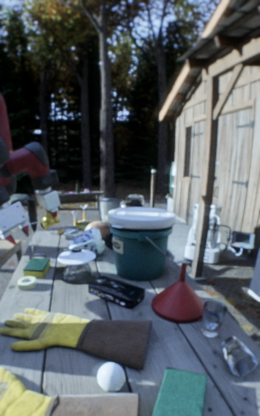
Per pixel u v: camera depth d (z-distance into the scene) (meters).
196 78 3.495
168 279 0.737
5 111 0.874
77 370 0.408
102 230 1.093
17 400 0.324
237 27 1.053
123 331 0.473
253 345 0.447
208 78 1.667
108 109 6.436
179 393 0.323
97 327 0.487
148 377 0.391
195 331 0.502
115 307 0.597
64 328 0.489
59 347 0.463
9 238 0.718
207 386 0.365
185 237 3.903
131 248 0.681
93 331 0.476
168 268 0.814
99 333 0.470
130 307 0.584
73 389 0.369
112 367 0.348
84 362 0.426
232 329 0.501
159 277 0.747
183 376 0.353
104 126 6.667
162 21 6.959
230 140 3.007
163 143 8.943
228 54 1.343
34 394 0.338
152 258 0.693
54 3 5.328
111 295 0.608
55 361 0.427
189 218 4.628
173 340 0.478
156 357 0.435
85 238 0.875
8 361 0.421
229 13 2.098
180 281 0.554
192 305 0.537
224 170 3.280
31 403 0.321
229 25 1.053
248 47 1.133
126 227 0.645
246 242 2.551
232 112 2.844
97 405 0.318
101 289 0.625
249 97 2.406
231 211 3.260
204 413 0.318
